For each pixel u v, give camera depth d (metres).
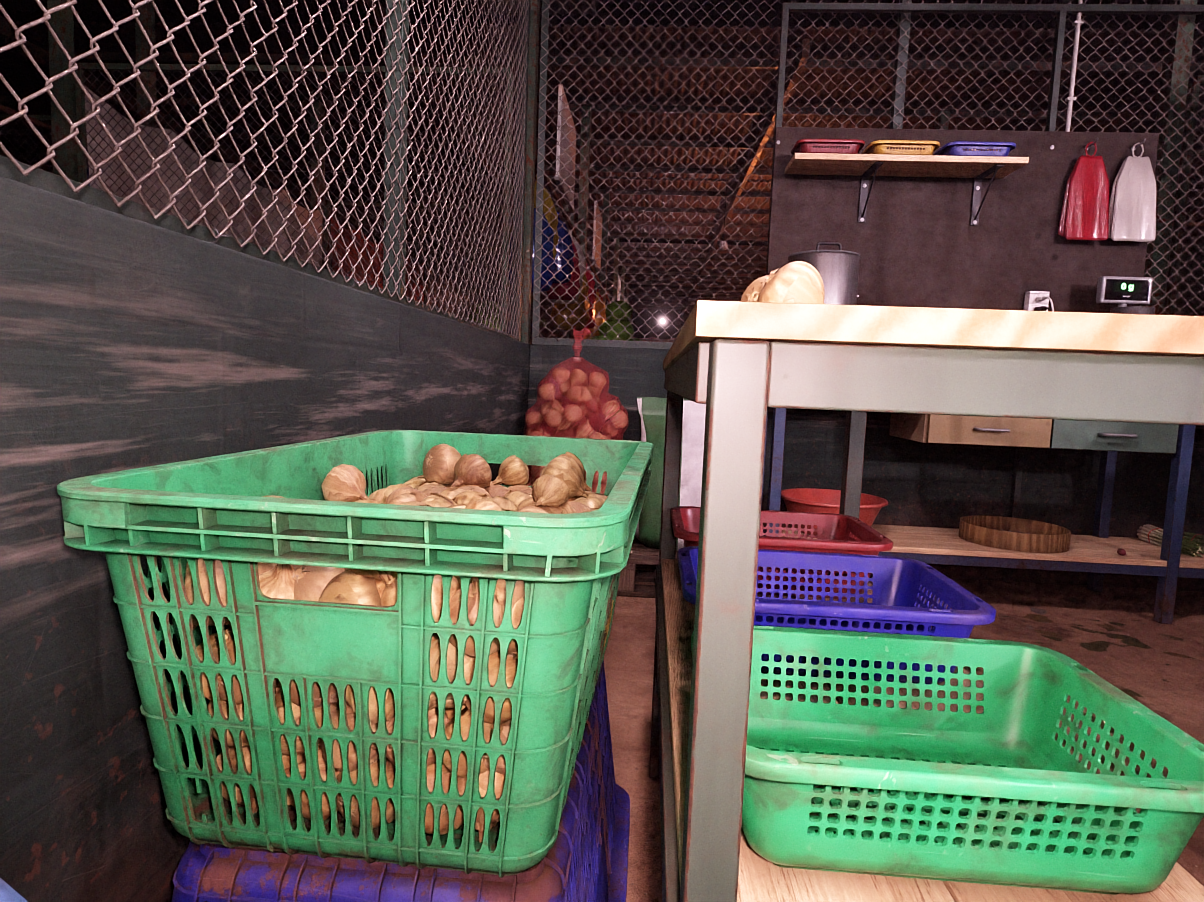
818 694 0.643
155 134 4.553
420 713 0.565
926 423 2.458
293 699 0.614
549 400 2.821
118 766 0.710
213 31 5.482
